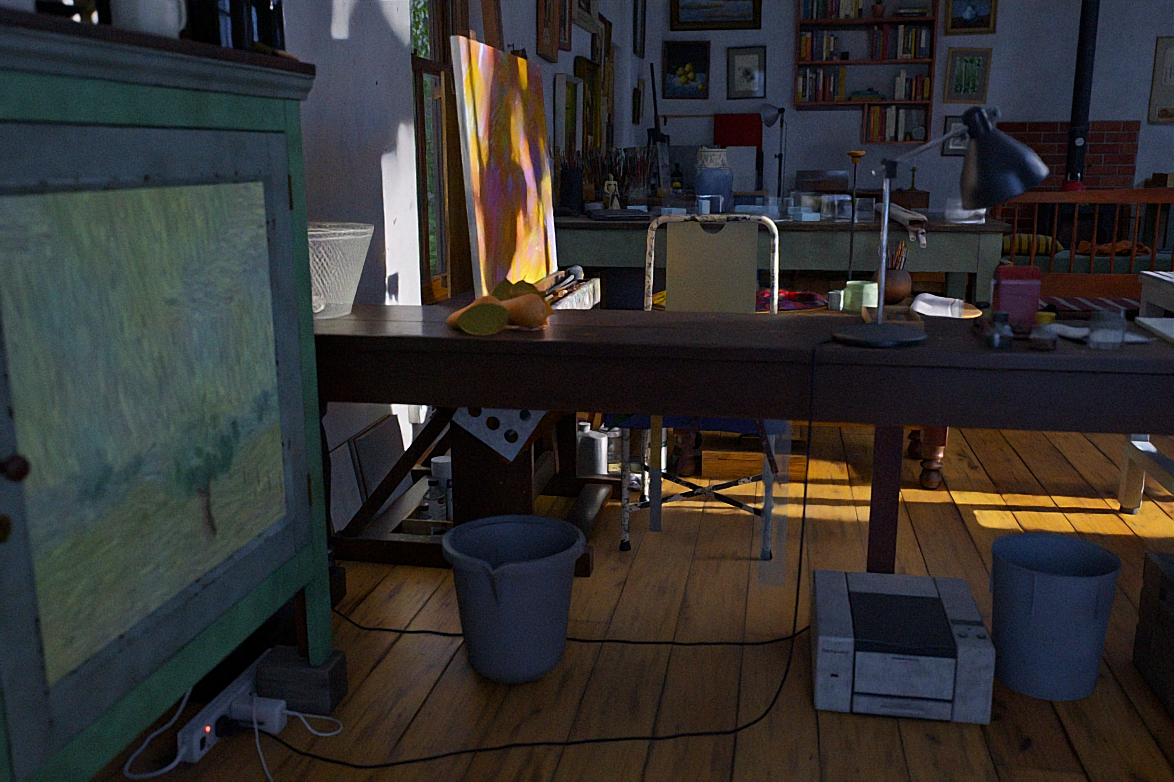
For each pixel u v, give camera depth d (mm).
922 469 3389
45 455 1243
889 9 8601
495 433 2401
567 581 2092
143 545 1444
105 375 1349
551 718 2012
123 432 1391
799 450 3487
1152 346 1853
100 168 1313
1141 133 8471
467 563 2014
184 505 1542
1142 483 3103
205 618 1597
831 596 2177
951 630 2027
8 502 1175
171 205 1481
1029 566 2226
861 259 4493
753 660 2239
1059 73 8481
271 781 1802
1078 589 1998
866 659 1984
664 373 1930
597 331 2026
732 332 2010
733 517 3117
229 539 1673
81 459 1308
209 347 1594
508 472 2688
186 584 1555
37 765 1238
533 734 1957
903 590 2206
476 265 2435
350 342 2006
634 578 2672
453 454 2705
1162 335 1933
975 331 1984
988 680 1958
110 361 1358
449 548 2070
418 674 2184
